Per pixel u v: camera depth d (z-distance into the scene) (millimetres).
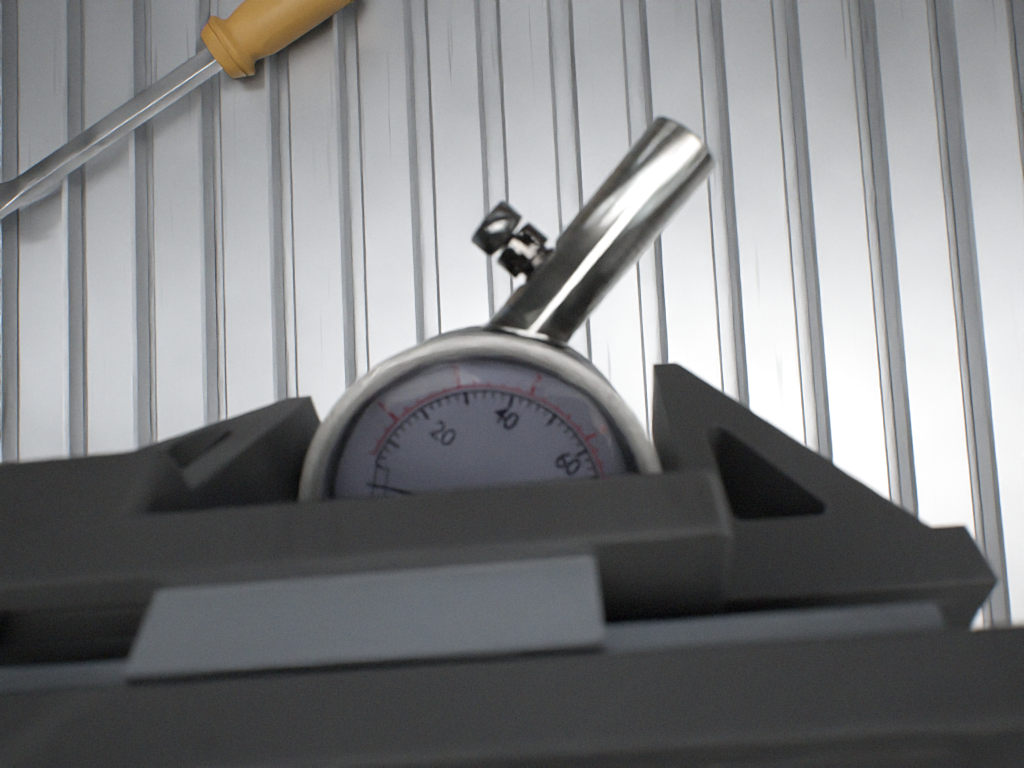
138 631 71
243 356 307
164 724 53
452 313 302
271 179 313
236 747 51
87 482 73
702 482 64
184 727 53
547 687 52
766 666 51
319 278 307
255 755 51
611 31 305
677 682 51
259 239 310
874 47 297
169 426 307
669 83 302
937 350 287
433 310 315
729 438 104
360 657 58
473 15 310
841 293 291
